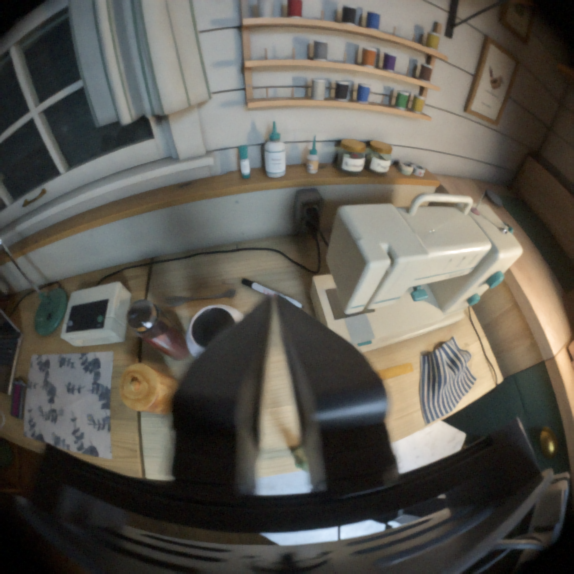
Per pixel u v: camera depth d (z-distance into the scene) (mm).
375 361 438
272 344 463
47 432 288
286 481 395
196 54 242
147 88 248
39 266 477
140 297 522
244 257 593
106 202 475
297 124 450
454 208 311
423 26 230
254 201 525
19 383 321
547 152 444
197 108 368
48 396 342
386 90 385
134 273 565
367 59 292
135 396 298
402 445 427
